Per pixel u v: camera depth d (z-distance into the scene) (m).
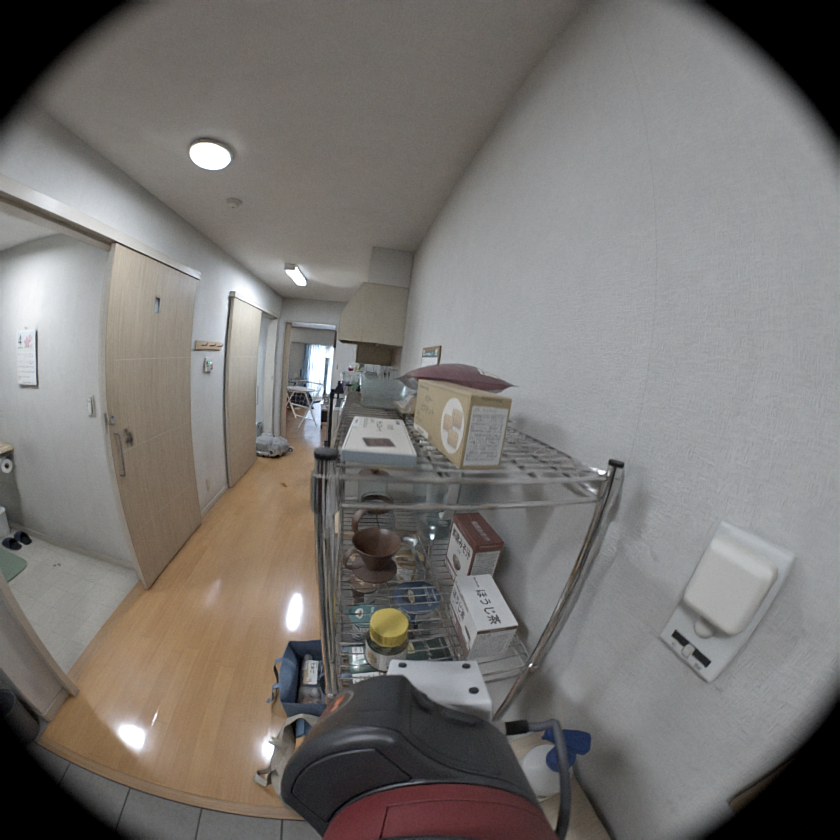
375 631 0.332
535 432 0.523
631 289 0.306
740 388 0.175
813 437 0.105
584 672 0.294
